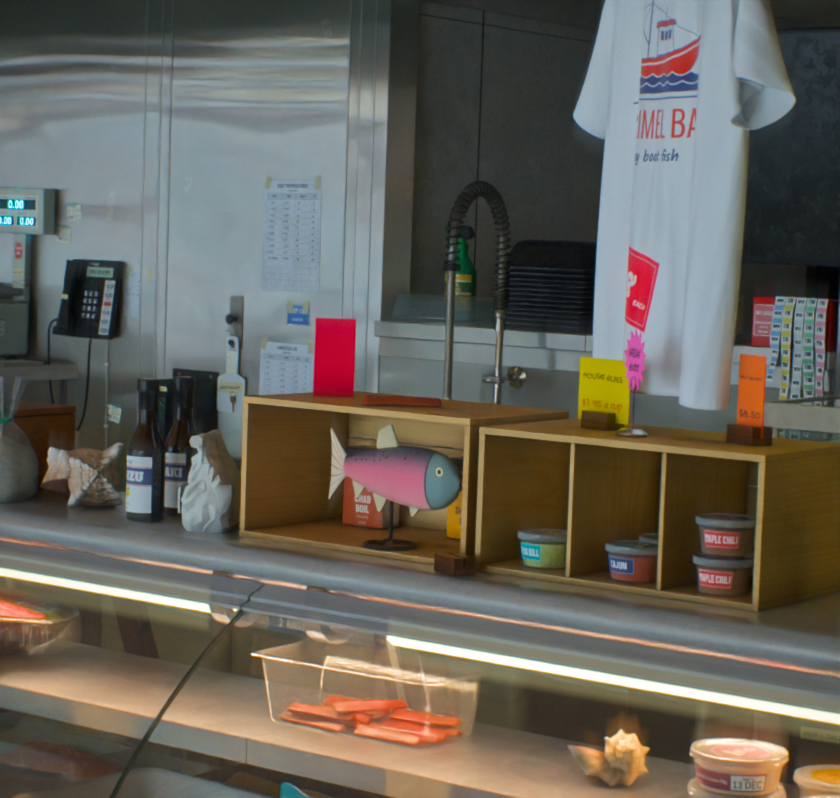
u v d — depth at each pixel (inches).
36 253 261.54
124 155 252.28
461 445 130.00
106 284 252.60
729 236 112.89
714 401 114.16
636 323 119.92
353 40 231.71
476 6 241.50
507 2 246.05
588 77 126.84
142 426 132.72
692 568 114.72
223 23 242.46
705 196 113.39
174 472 135.22
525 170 251.73
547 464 123.03
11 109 262.91
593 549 117.12
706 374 113.96
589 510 116.49
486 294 247.58
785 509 110.29
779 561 110.22
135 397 253.05
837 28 190.98
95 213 255.45
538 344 218.42
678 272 117.68
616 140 123.98
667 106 117.48
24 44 261.08
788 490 110.39
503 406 127.14
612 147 124.21
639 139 120.20
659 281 118.19
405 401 124.45
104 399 256.01
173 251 248.48
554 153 256.13
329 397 129.10
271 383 240.74
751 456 108.55
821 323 199.70
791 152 195.71
